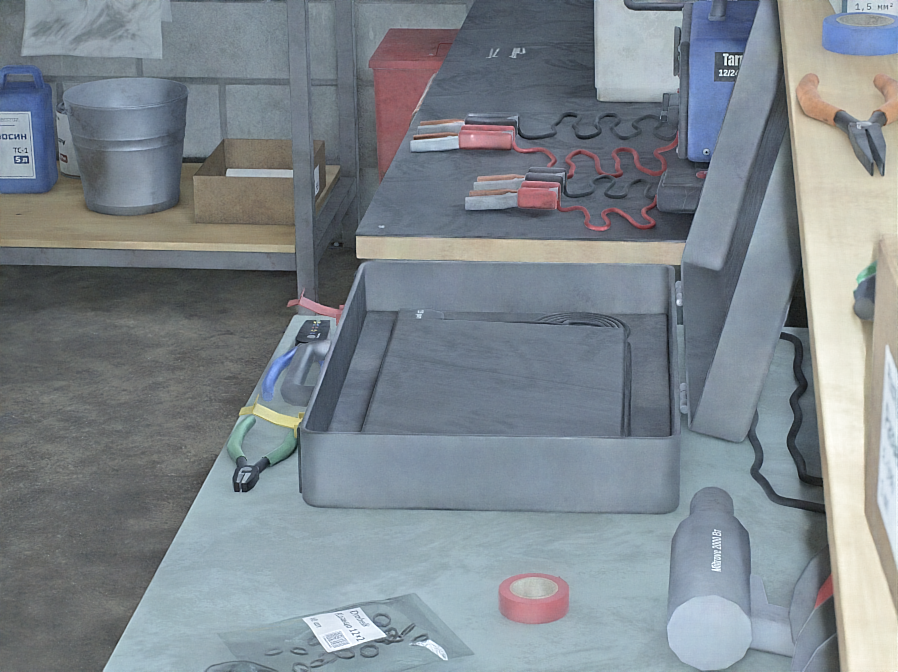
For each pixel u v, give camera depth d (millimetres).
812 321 1073
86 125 5104
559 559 1970
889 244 812
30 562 3945
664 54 3602
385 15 5436
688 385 2125
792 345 2462
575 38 4080
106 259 5018
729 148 2438
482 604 1891
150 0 4746
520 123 3523
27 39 4798
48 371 4822
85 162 5160
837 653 1218
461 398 2165
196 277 5399
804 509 2056
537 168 3163
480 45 4038
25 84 5360
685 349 2219
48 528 4076
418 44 5112
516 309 2518
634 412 2232
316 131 5552
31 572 3907
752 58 2404
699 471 2145
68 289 5330
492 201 3081
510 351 2287
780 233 1952
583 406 2152
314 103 5529
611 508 2050
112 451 4406
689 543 1856
